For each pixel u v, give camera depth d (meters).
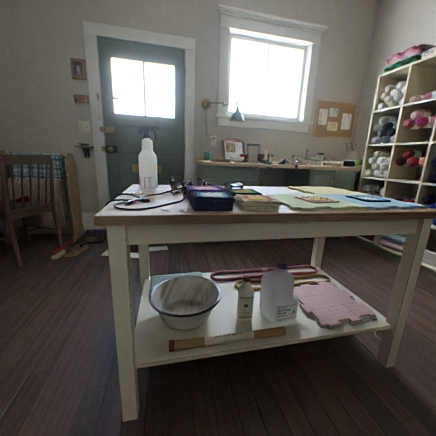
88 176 2.597
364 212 0.819
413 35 2.454
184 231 0.719
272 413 0.875
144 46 2.406
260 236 0.785
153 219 0.653
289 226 0.801
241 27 2.567
